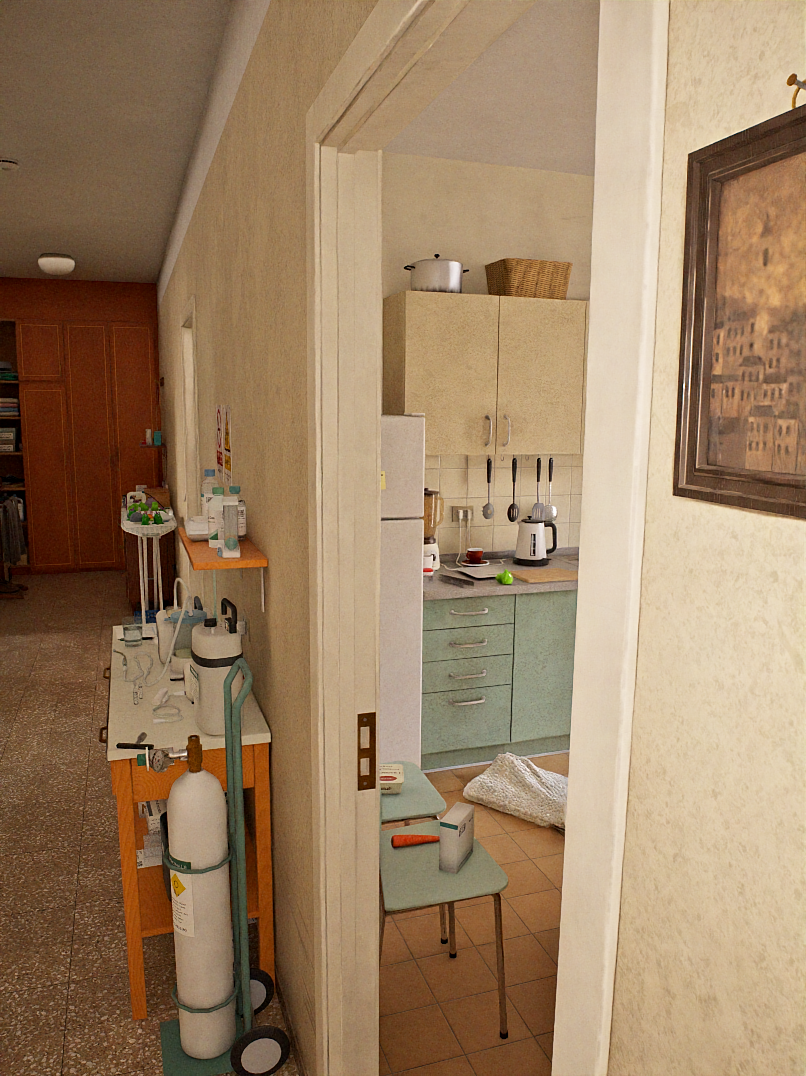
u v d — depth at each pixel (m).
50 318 7.639
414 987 2.340
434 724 3.649
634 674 0.574
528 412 3.824
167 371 6.536
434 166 3.842
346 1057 1.679
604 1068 0.628
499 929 2.093
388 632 3.430
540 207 4.045
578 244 4.143
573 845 0.648
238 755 1.870
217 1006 1.974
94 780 3.621
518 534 4.103
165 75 2.865
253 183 2.080
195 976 1.957
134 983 2.172
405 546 3.392
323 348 1.439
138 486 7.492
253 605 2.405
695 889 0.523
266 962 2.288
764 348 0.435
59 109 3.190
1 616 6.395
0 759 3.815
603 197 0.566
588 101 3.089
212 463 3.373
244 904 1.935
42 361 7.658
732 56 0.455
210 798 1.909
